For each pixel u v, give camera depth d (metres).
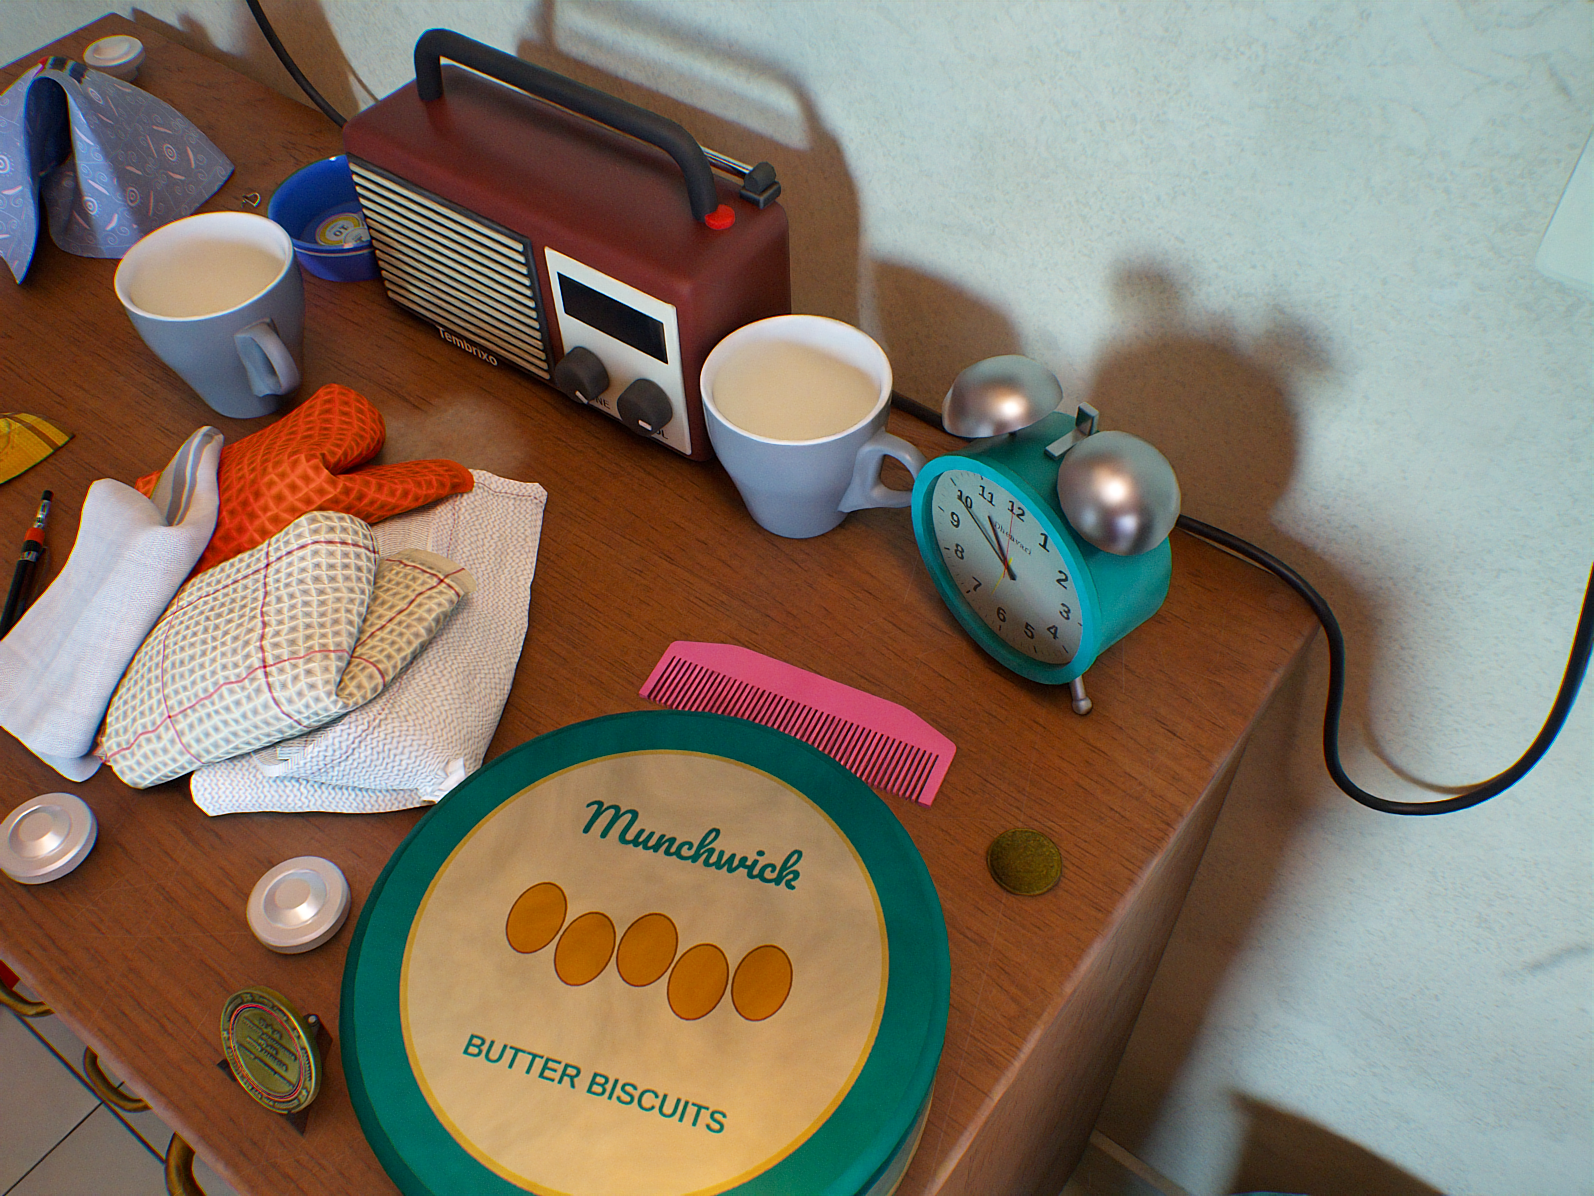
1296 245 0.528
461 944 0.448
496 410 0.700
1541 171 0.455
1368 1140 0.904
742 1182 0.400
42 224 0.809
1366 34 0.462
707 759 0.489
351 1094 0.422
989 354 0.666
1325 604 0.601
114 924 0.528
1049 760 0.563
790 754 0.490
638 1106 0.414
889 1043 0.424
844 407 0.640
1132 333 0.604
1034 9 0.533
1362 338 0.535
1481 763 0.636
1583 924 0.660
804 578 0.626
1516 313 0.491
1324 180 0.504
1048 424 0.529
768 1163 0.403
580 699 0.588
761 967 0.440
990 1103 0.478
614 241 0.601
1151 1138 1.107
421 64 0.656
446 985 0.439
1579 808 0.616
